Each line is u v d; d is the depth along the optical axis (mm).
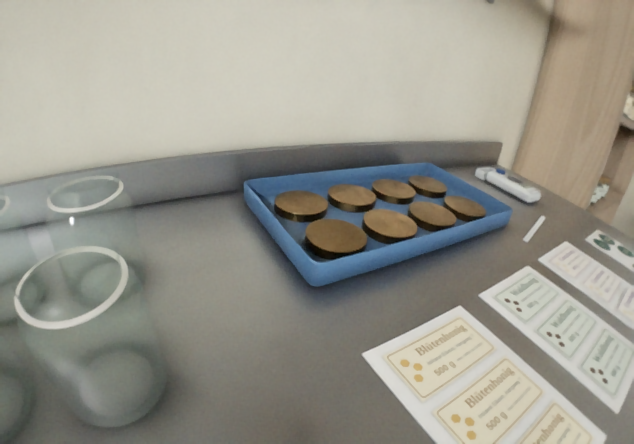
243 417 192
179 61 356
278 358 239
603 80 598
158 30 324
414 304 308
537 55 710
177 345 234
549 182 801
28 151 305
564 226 520
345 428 194
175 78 365
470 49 582
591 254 439
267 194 464
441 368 240
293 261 334
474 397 216
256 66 410
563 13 631
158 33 326
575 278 368
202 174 435
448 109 635
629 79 538
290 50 420
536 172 832
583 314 305
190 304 274
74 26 269
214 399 200
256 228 395
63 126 318
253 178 480
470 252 403
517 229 480
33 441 137
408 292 323
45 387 173
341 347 255
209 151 438
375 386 225
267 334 258
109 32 295
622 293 347
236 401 202
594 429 181
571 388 221
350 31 447
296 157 499
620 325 292
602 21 549
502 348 261
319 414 201
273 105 452
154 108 370
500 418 198
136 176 387
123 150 374
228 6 349
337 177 516
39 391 169
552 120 754
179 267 315
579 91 664
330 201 461
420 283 338
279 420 194
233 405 199
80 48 286
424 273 354
